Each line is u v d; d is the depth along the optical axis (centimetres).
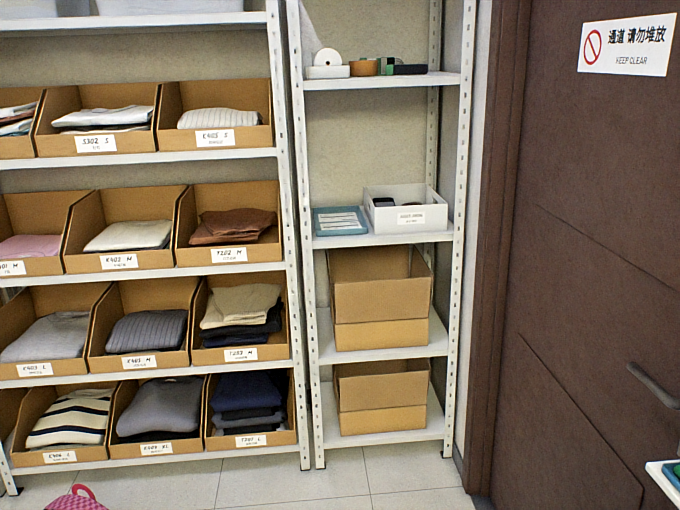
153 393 221.8
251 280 228.6
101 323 203.5
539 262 144.0
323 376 252.4
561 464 137.4
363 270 228.4
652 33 92.5
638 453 104.6
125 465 207.2
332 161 216.0
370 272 228.9
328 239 182.1
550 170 133.6
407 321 198.3
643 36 94.9
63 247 179.2
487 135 154.6
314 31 198.0
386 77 165.9
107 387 241.6
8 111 164.4
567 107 123.3
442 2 197.3
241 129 165.9
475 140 169.6
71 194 209.2
